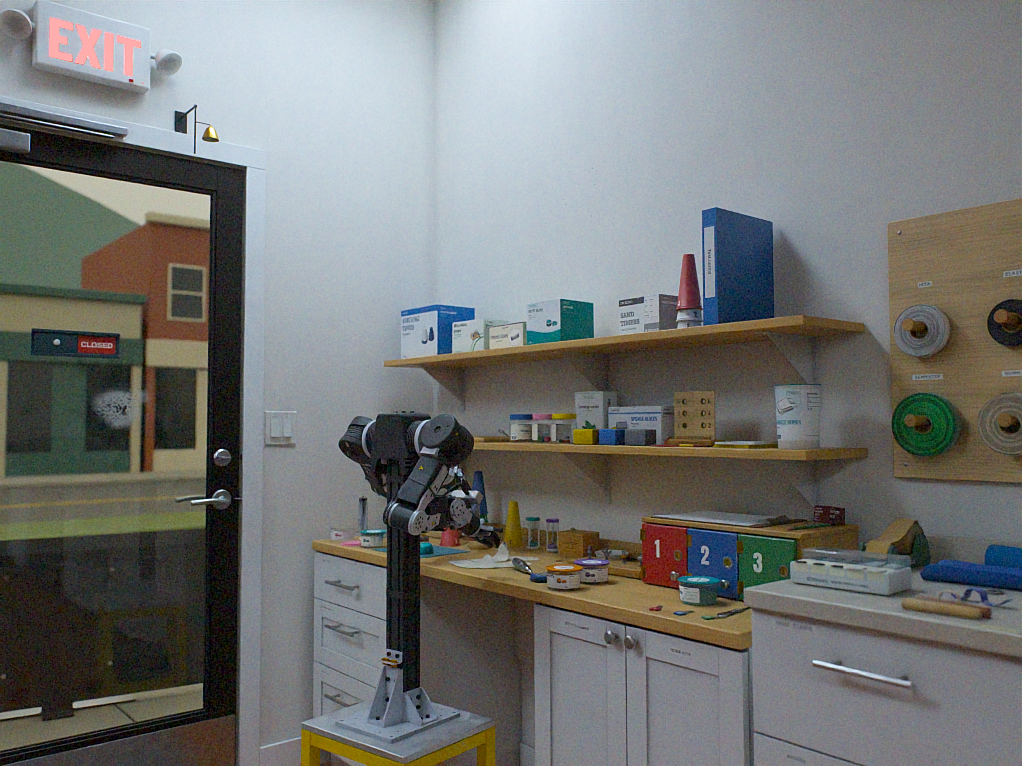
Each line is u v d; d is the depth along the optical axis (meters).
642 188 2.664
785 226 2.275
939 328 1.906
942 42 1.976
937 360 1.942
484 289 3.257
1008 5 1.870
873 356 2.079
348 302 3.265
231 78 3.010
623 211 2.722
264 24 3.097
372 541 2.882
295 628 3.075
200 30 2.948
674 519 2.185
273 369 3.063
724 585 2.016
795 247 2.250
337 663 2.935
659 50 2.628
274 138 3.103
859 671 1.440
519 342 2.805
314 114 3.208
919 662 1.404
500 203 3.199
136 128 2.785
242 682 2.930
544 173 3.015
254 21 3.073
